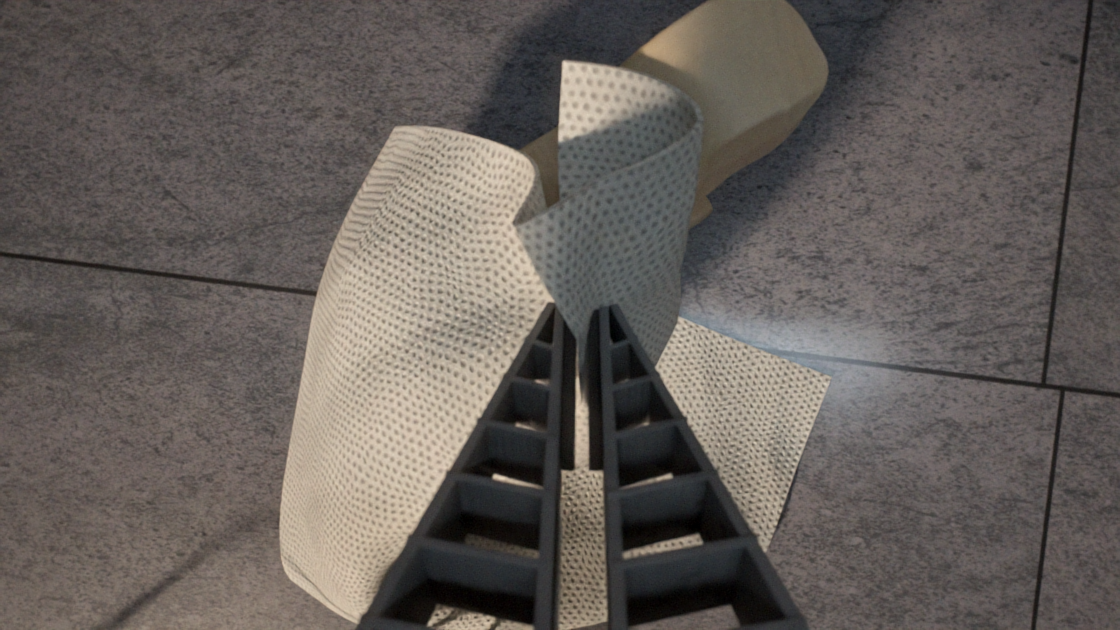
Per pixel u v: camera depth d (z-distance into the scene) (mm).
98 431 191
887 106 184
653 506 77
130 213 192
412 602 70
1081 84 182
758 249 185
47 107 193
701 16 96
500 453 87
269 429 190
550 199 123
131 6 192
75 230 192
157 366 191
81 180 192
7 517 192
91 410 192
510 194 116
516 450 86
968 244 183
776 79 96
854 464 183
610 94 101
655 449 85
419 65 189
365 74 189
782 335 184
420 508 129
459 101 188
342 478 138
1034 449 182
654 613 73
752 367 183
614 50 187
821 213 184
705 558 68
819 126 184
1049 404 182
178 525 190
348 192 189
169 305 191
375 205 140
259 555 189
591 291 99
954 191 183
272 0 191
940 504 182
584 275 95
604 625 186
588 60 187
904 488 183
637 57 101
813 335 184
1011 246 182
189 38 191
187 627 190
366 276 131
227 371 190
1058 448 181
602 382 91
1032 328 182
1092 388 181
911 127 183
